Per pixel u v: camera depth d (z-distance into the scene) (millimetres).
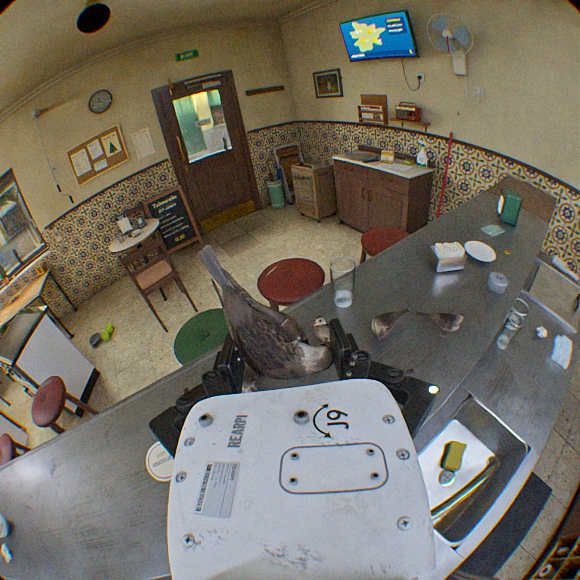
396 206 2216
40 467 360
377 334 539
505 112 1112
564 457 743
